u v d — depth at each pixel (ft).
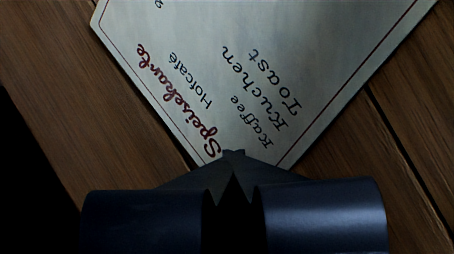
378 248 0.455
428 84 1.215
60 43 1.807
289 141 1.454
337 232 0.453
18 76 1.988
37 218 7.978
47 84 1.917
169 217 0.453
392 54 1.234
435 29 1.167
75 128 1.920
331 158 1.413
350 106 1.334
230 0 1.399
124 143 1.812
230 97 1.506
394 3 1.185
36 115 2.013
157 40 1.573
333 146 1.398
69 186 2.058
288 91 1.402
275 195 0.460
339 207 0.456
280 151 1.480
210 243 0.486
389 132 1.309
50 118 1.975
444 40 1.165
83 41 1.747
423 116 1.246
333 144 1.396
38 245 8.224
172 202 0.458
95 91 1.799
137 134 1.764
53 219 7.765
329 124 1.379
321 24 1.291
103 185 1.948
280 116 1.441
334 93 1.335
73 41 1.771
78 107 1.872
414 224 1.353
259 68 1.424
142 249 0.450
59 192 7.457
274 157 1.498
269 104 1.446
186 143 1.653
